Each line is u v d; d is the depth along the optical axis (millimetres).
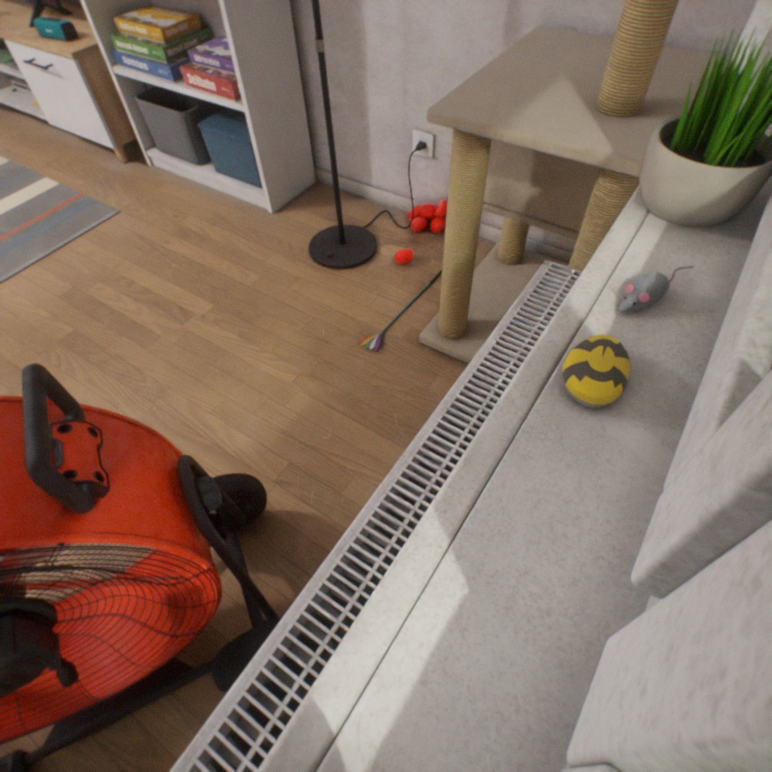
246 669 482
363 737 280
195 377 1600
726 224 558
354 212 2144
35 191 2327
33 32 2198
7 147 2618
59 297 1865
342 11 1715
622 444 390
